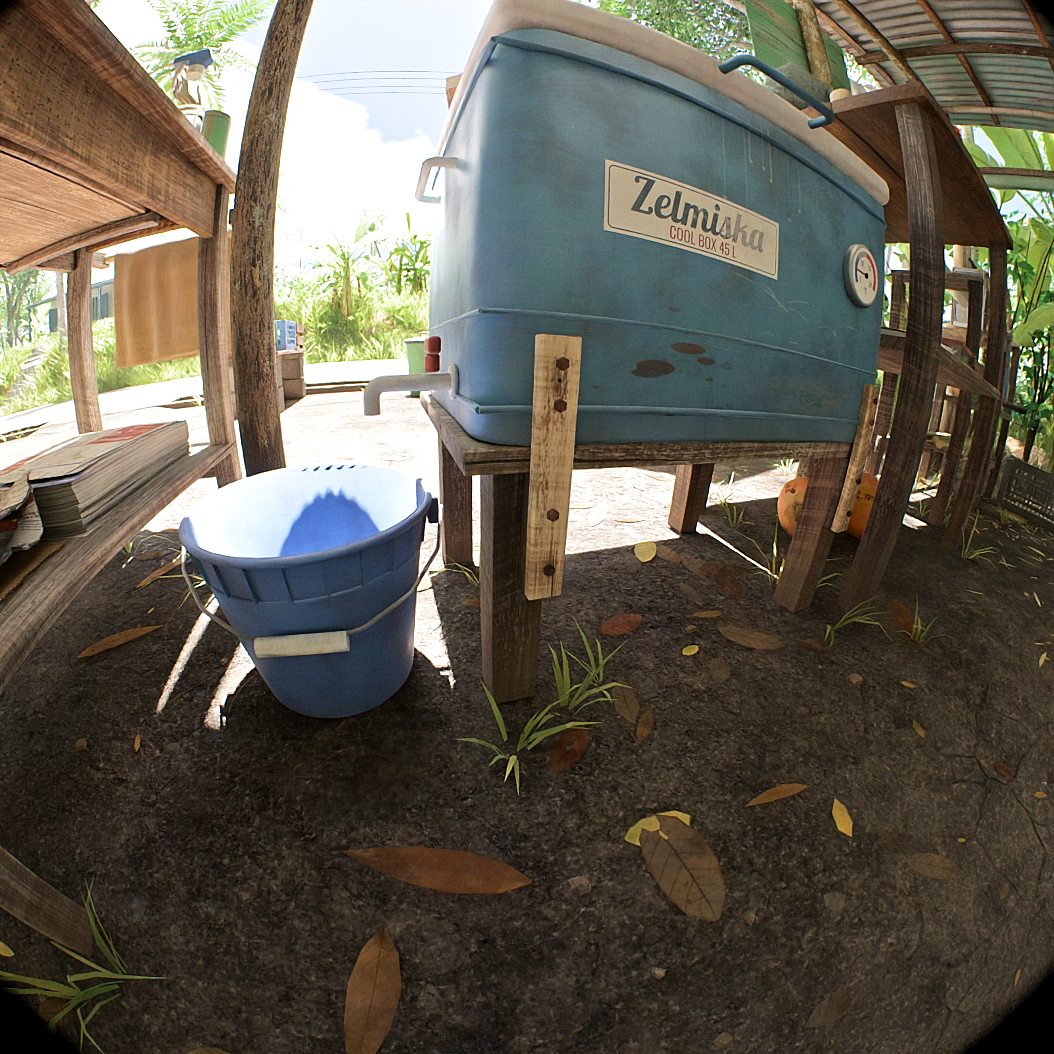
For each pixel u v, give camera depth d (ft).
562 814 0.970
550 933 0.631
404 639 1.342
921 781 0.804
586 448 1.081
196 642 1.461
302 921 0.572
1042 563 2.062
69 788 0.606
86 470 1.023
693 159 0.842
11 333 48.956
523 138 0.734
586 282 0.900
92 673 1.099
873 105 0.978
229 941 0.446
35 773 0.562
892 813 0.742
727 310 1.044
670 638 1.738
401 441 5.061
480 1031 0.376
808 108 1.342
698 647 1.671
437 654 1.612
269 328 1.956
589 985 0.492
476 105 0.781
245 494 1.402
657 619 1.873
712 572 2.273
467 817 0.951
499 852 0.851
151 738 0.945
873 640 1.585
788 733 1.171
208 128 1.346
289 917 0.571
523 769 1.121
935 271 1.112
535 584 1.113
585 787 1.057
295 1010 0.334
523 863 0.822
